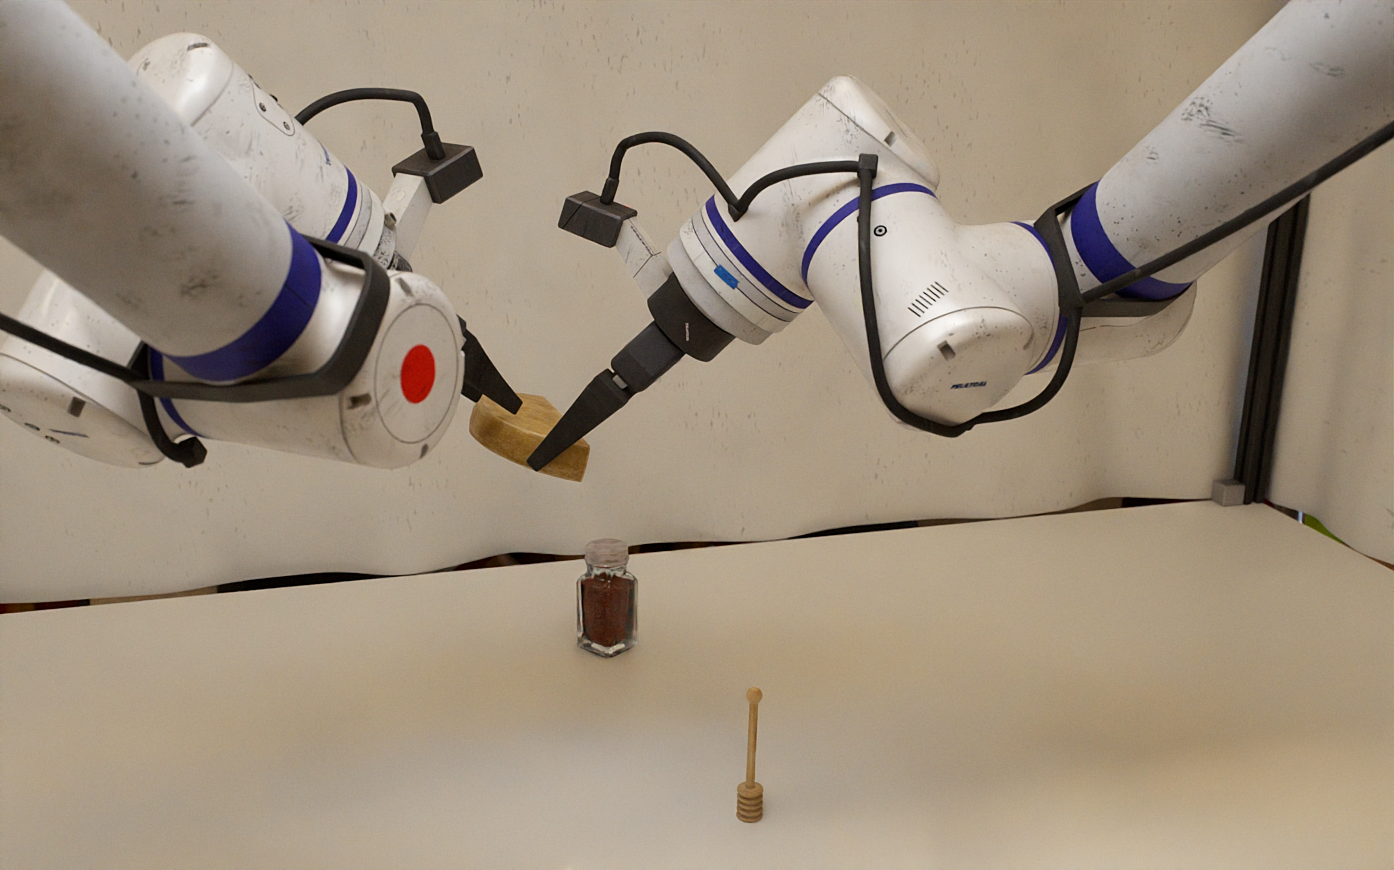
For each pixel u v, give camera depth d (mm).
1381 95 714
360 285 691
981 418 903
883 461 1693
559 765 1173
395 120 1416
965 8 1535
